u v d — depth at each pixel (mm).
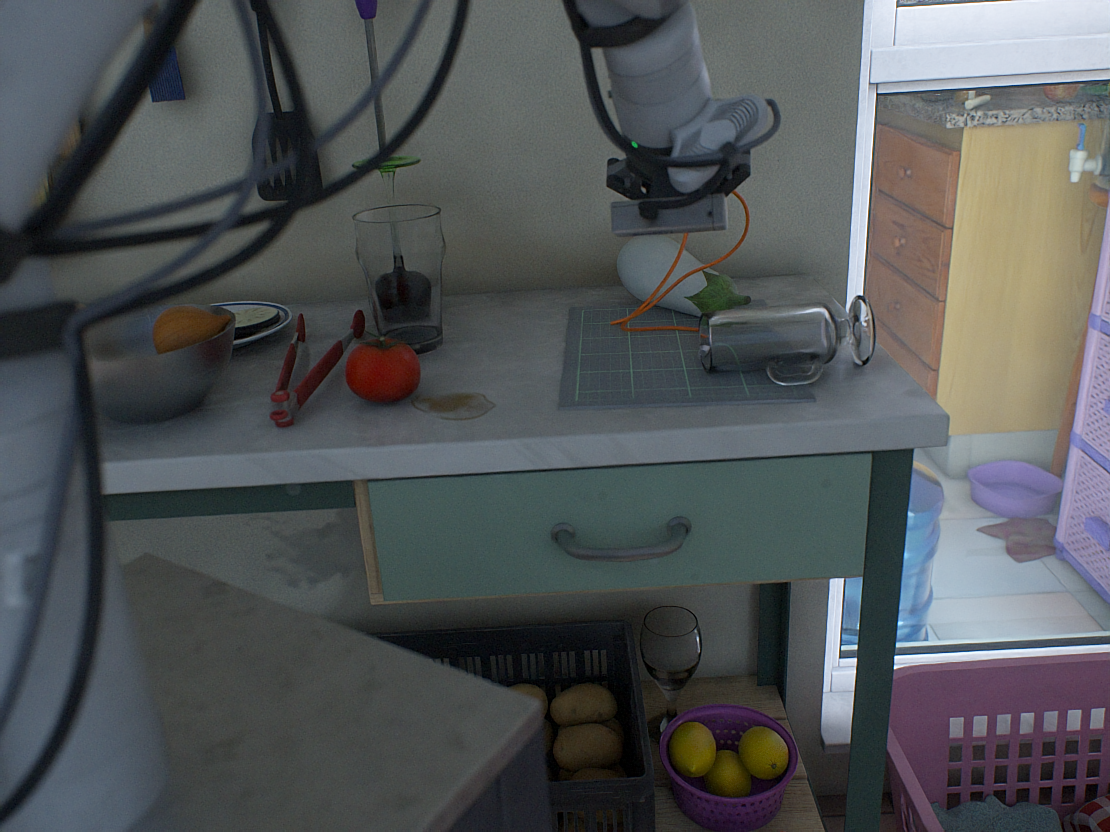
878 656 919
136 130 1156
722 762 1219
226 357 898
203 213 1194
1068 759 1440
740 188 1189
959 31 1263
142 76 387
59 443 391
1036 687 1411
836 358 939
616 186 864
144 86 388
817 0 1110
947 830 1384
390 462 815
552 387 912
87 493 370
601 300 1163
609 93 753
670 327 1036
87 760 423
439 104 1148
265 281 1227
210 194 433
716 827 1189
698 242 1214
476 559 859
